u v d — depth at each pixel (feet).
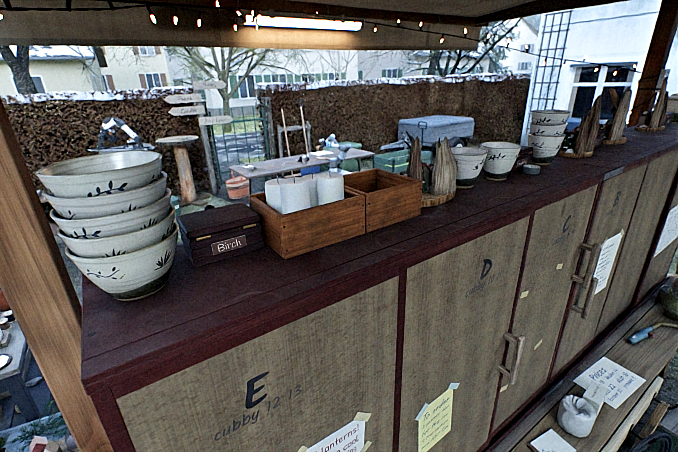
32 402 5.103
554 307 3.213
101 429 1.999
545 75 24.731
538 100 25.442
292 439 1.610
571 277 3.227
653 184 3.911
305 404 1.588
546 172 2.815
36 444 4.314
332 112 24.487
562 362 3.901
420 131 24.688
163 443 1.224
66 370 1.800
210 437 1.334
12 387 4.856
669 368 7.377
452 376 2.400
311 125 23.363
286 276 1.469
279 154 22.694
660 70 5.194
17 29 3.700
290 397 1.516
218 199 19.107
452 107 31.409
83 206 1.104
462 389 2.556
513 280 2.491
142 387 1.113
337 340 1.580
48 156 16.231
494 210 2.084
